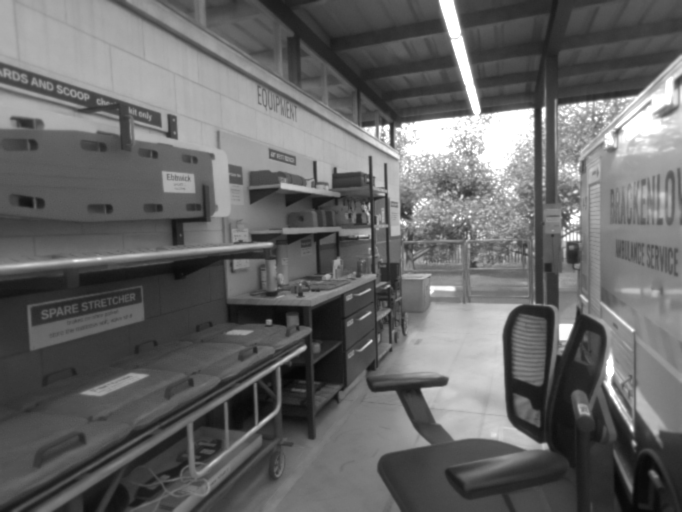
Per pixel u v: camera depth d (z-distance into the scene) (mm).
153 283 2477
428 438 1976
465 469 1206
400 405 3475
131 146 1977
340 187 4471
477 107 6731
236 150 3209
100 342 2155
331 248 4968
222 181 2827
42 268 1350
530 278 7444
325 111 4718
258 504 2291
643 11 4911
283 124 3938
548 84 4921
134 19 2383
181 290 2686
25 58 1846
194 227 2804
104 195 1924
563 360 1639
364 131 6125
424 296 7166
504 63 6197
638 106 2624
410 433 3005
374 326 4320
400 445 2846
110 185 1953
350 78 5726
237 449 2395
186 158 2514
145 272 2423
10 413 1580
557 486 1603
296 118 4183
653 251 2426
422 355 4786
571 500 1515
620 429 3231
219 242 3043
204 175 2554
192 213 2453
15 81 1787
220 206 2803
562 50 5424
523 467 1208
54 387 1788
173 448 2350
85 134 1844
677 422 2128
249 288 3345
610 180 3413
